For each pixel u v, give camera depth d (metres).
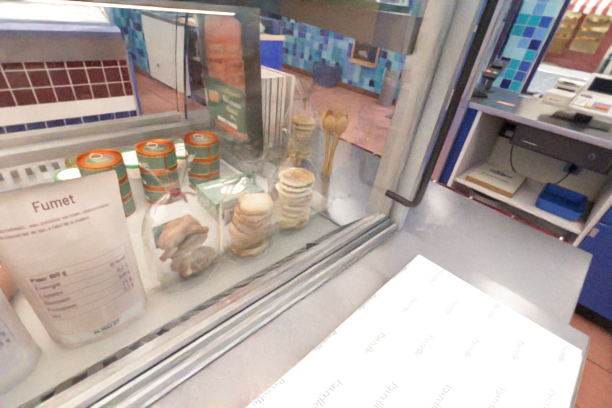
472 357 0.304
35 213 0.281
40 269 0.296
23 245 0.282
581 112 1.418
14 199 0.272
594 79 1.505
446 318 0.341
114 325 0.374
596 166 1.359
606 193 1.548
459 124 1.663
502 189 1.719
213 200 0.568
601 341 1.530
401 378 0.280
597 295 1.502
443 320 0.338
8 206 0.271
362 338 0.309
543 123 1.431
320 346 0.296
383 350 0.300
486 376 0.290
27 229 0.279
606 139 1.312
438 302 0.359
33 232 0.283
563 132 1.391
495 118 1.847
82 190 0.303
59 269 0.306
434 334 0.321
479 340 0.322
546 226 2.089
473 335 0.326
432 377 0.284
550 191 1.804
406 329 0.322
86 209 0.306
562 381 0.295
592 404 1.263
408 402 0.263
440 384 0.279
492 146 2.140
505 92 1.935
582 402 1.265
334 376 0.274
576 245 1.511
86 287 0.330
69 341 0.352
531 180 1.936
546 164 1.974
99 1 0.378
